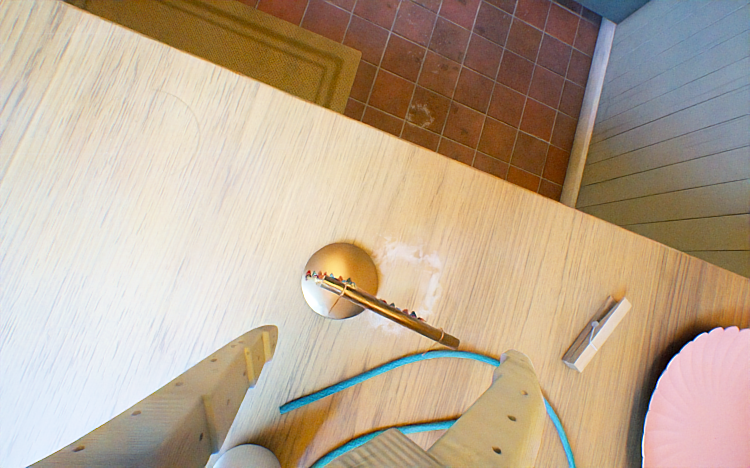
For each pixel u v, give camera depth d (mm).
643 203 1026
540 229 278
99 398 199
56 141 202
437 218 257
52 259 198
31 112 200
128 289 206
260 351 101
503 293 266
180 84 221
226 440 213
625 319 292
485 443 61
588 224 290
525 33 1386
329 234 237
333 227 238
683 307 308
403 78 1248
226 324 217
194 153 220
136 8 1041
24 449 189
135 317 206
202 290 216
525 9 1394
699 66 995
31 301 194
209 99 224
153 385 206
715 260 801
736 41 917
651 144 1065
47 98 203
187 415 67
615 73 1317
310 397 222
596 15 1482
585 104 1410
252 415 217
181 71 221
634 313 295
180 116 219
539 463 264
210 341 215
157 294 209
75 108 206
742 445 311
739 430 311
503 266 268
